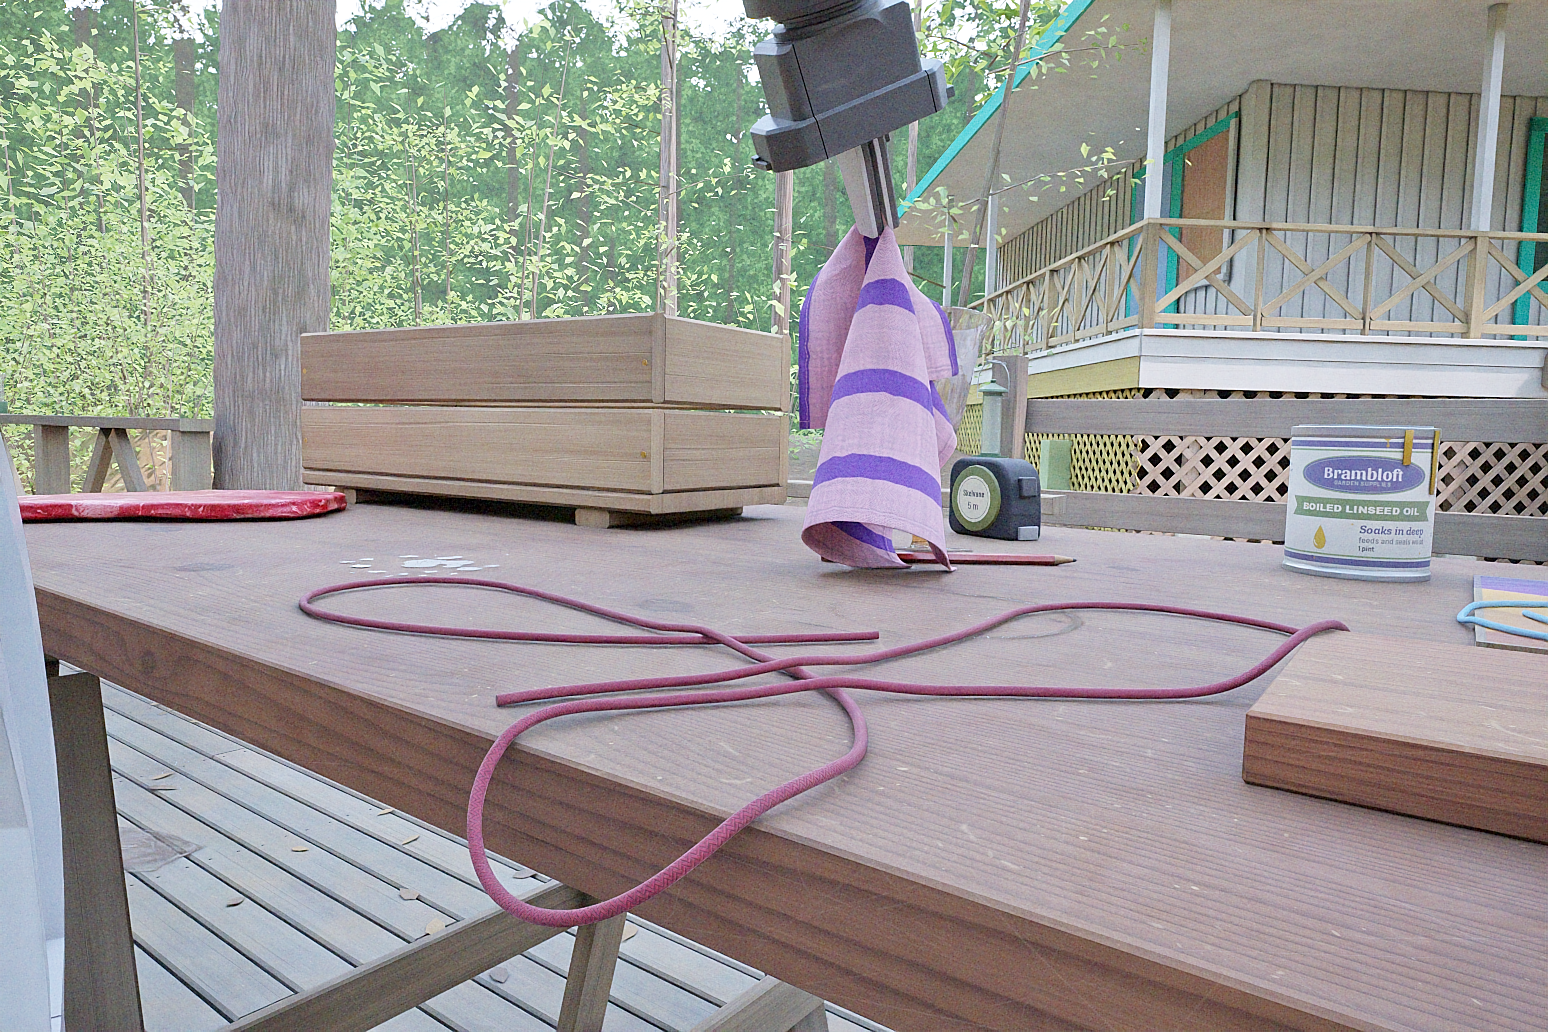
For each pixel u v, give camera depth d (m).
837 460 0.583
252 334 2.986
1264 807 0.231
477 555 0.645
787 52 0.528
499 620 0.431
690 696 0.302
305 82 2.980
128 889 1.783
